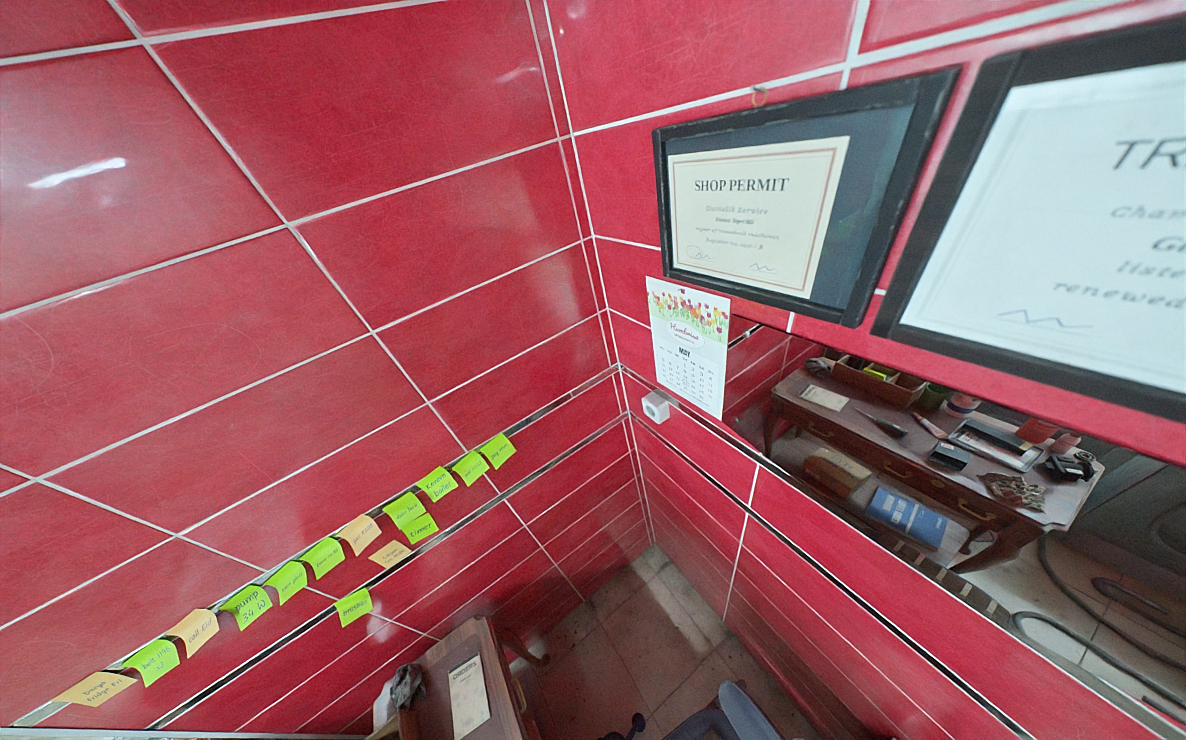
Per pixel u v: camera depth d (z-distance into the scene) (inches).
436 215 22.84
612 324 36.15
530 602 57.21
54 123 13.92
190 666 28.86
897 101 10.05
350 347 23.85
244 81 15.99
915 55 9.78
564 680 61.00
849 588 25.38
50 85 13.50
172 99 15.16
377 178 20.28
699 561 54.72
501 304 28.49
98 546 21.45
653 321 28.59
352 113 18.42
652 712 55.16
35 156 14.04
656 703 55.87
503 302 28.50
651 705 55.83
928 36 9.44
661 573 70.90
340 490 28.62
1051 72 7.80
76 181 14.84
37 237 14.98
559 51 21.75
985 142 9.28
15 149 13.74
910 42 9.76
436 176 21.84
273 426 23.59
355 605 35.11
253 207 18.09
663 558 73.10
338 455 27.07
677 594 67.26
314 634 34.66
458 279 25.61
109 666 25.32
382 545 33.93
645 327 30.67
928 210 10.72
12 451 17.58
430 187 21.91
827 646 32.99
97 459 19.51
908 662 24.01
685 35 14.80
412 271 23.66
